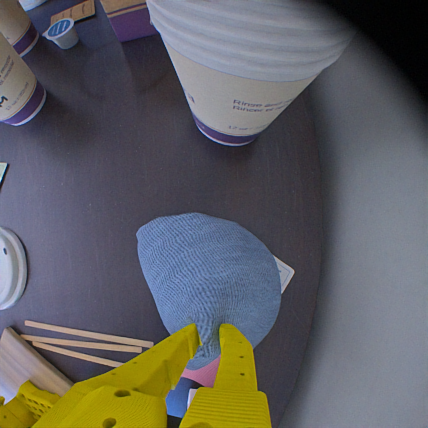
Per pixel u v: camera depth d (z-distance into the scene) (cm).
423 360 5.0
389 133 5.1
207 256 11.9
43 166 18.6
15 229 21.4
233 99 7.0
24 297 23.1
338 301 14.4
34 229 20.7
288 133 11.4
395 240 7.1
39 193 19.5
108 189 17.6
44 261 21.2
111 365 21.7
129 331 20.4
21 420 21.9
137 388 7.3
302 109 10.0
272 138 12.1
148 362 8.8
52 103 16.3
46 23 12.6
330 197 14.1
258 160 13.2
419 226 5.0
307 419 16.8
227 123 9.9
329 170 13.2
